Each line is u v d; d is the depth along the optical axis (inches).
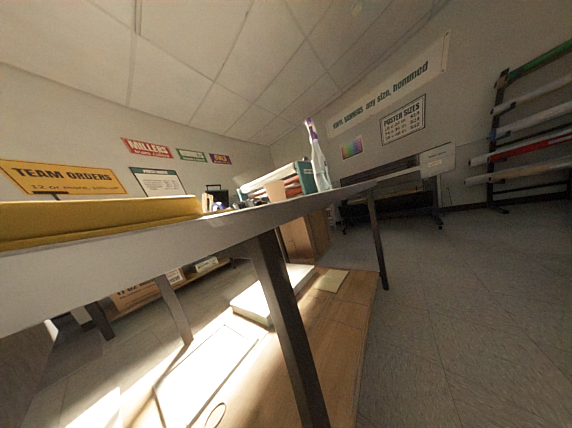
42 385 54.86
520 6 80.48
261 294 44.91
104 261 3.94
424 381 26.72
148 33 65.37
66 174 77.61
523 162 87.49
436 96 94.78
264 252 8.97
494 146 88.18
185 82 82.77
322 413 12.24
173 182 101.42
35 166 74.19
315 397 11.72
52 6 61.20
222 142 130.77
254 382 26.19
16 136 73.53
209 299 70.06
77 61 73.64
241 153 144.32
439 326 33.88
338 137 128.93
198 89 87.10
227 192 110.59
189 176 108.74
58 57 72.74
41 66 75.84
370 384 27.38
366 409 25.17
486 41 84.77
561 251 50.67
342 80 106.07
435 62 92.52
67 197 76.90
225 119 112.80
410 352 30.37
